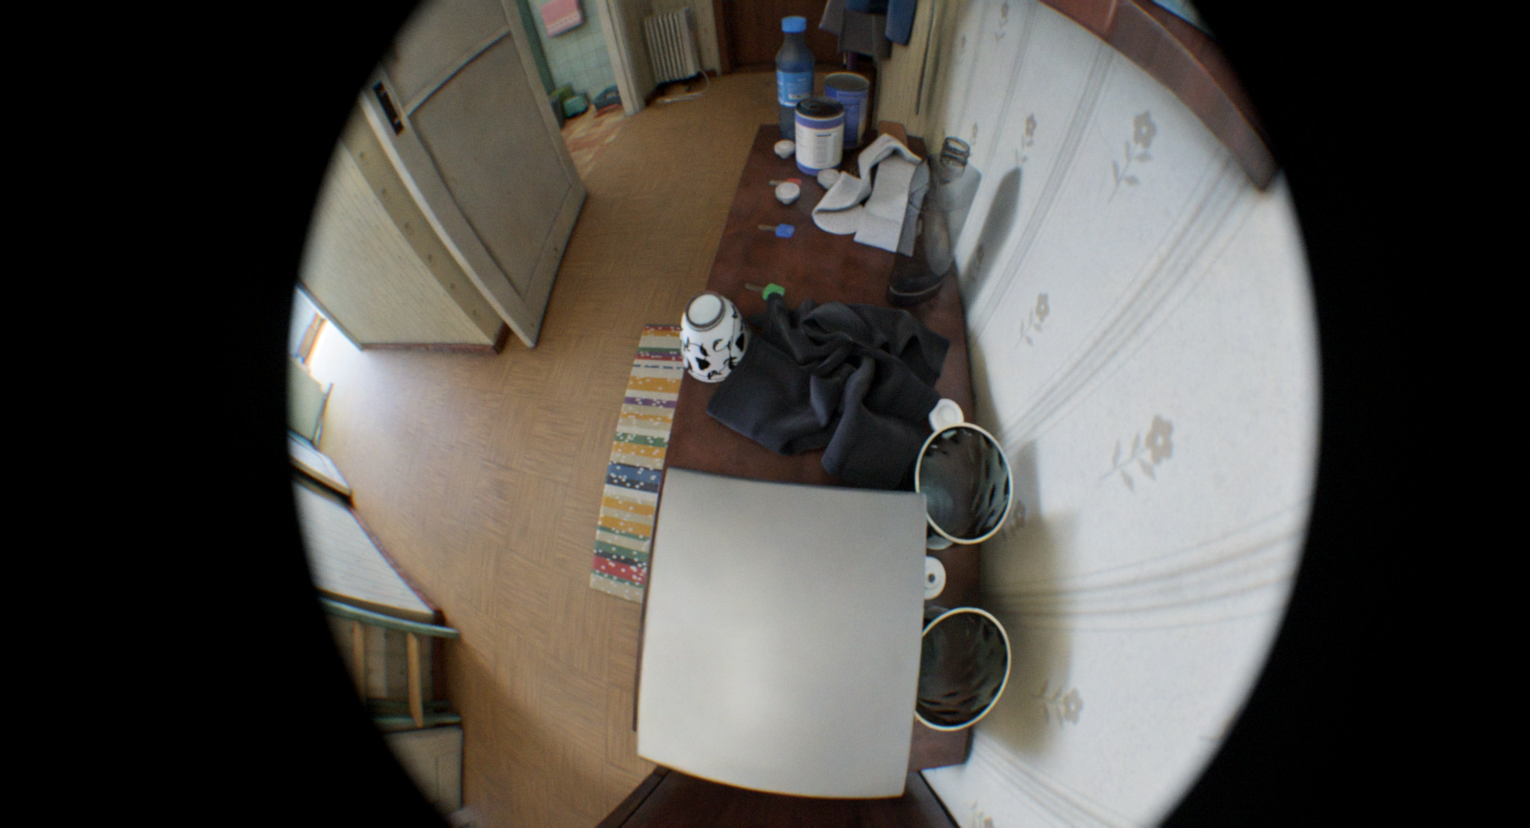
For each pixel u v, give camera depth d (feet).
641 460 3.287
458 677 2.099
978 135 1.155
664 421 3.446
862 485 1.084
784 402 1.196
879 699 0.480
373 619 1.142
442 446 3.299
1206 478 0.267
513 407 3.537
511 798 1.552
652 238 4.526
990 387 1.133
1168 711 0.201
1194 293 0.298
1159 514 0.362
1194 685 0.175
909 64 2.285
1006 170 0.959
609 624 2.669
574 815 1.684
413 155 1.351
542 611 2.644
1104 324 0.553
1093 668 0.420
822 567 0.574
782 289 1.410
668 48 5.841
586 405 3.541
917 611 0.539
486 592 2.628
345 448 3.125
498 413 3.505
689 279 4.186
